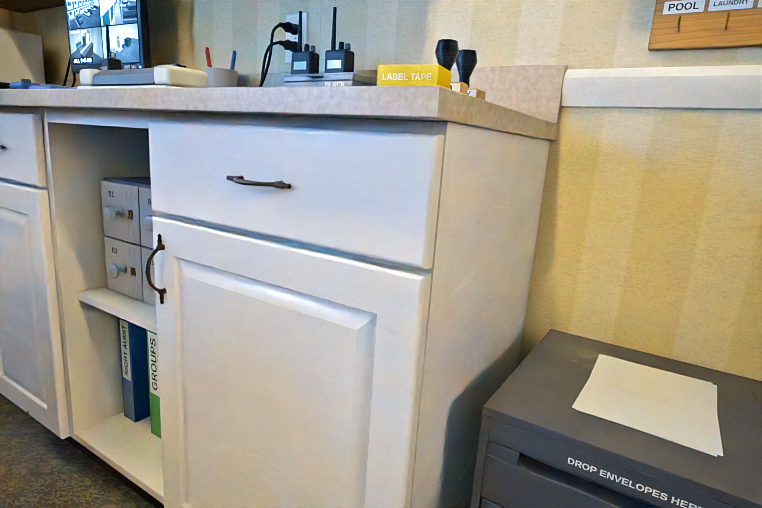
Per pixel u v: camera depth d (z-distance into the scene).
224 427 0.780
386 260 0.561
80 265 1.087
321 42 1.126
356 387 0.615
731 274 0.767
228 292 0.722
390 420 0.591
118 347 1.199
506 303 0.829
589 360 0.784
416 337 0.553
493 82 0.904
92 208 1.087
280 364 0.684
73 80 1.569
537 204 0.887
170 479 0.895
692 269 0.795
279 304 0.667
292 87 0.556
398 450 0.591
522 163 0.764
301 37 1.051
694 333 0.807
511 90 0.889
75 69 1.472
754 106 0.714
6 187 1.087
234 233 0.702
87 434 1.140
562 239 0.899
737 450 0.560
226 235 0.704
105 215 1.004
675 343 0.825
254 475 0.756
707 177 0.764
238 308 0.715
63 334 1.092
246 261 0.689
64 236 1.048
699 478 0.505
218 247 0.717
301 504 0.706
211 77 1.178
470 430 0.781
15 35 1.623
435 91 0.461
